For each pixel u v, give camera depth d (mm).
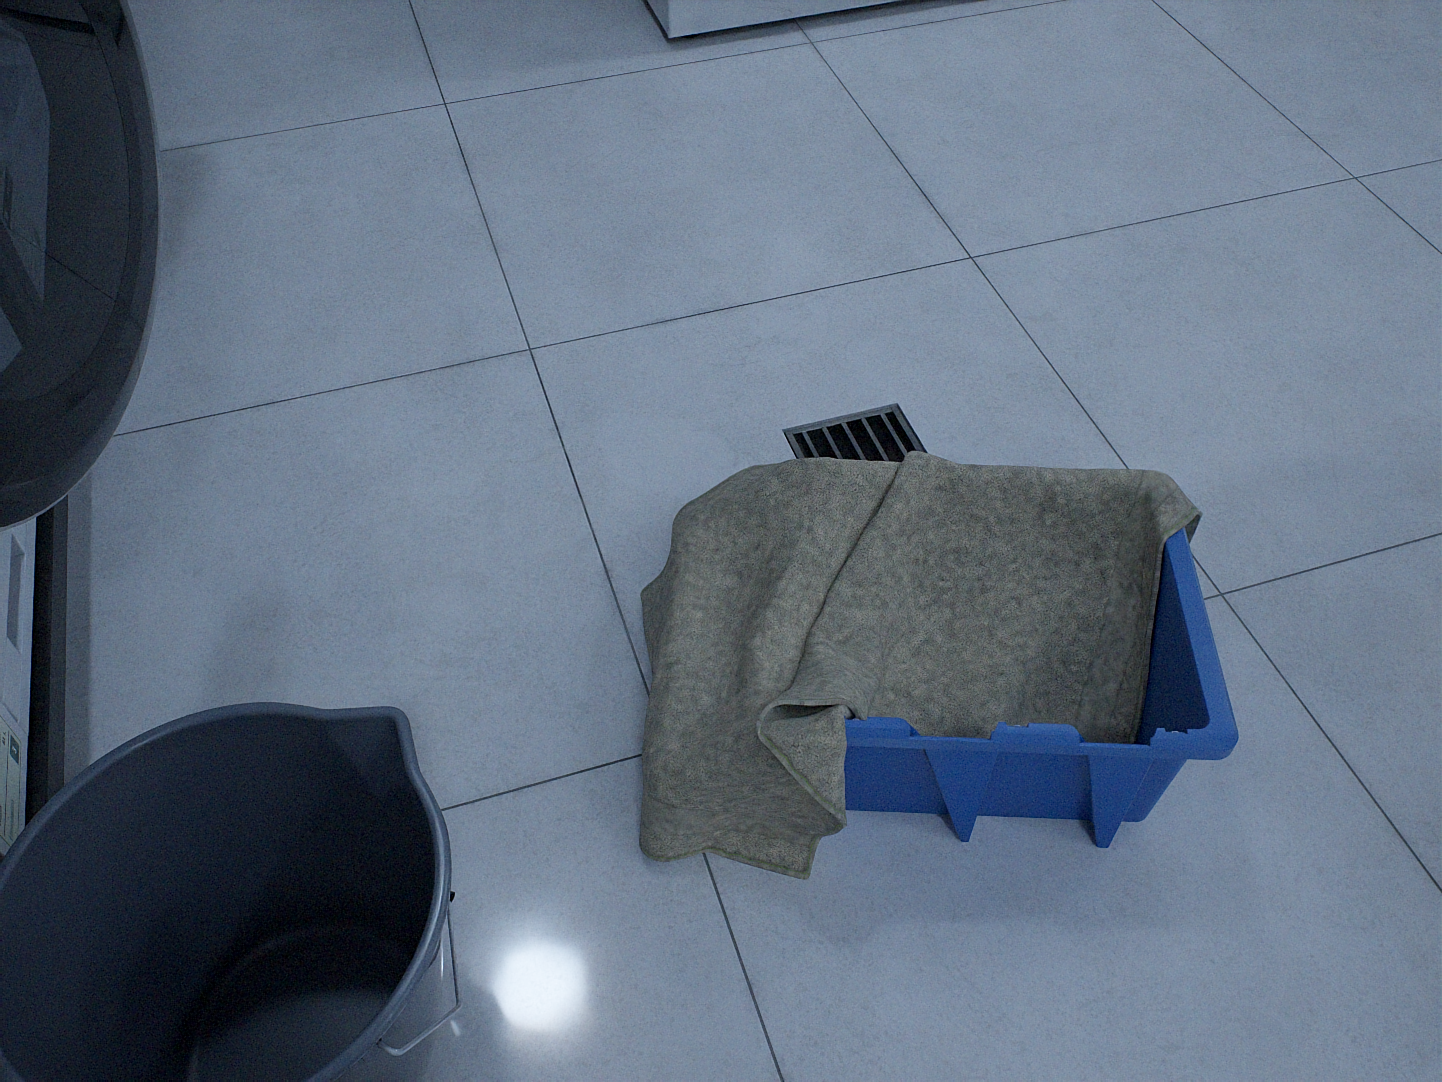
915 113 1989
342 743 953
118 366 1014
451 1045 1055
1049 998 1079
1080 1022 1066
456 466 1492
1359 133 1947
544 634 1332
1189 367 1600
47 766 1078
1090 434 1522
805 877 1148
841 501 1214
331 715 943
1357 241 1769
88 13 939
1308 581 1374
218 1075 1035
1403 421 1535
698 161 1905
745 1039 1058
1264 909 1130
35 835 882
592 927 1122
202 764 966
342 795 1001
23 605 1143
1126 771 1061
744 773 1069
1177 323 1656
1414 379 1584
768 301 1688
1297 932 1116
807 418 1542
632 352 1623
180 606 1358
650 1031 1062
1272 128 1957
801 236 1782
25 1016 846
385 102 2017
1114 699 1230
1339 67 2075
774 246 1767
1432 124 1963
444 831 881
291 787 1004
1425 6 2208
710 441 1517
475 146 1933
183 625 1341
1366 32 2150
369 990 1080
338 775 983
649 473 1483
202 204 1838
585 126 1969
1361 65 2079
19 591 1153
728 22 2106
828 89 2037
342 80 2061
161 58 2109
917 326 1654
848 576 1204
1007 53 2109
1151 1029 1062
